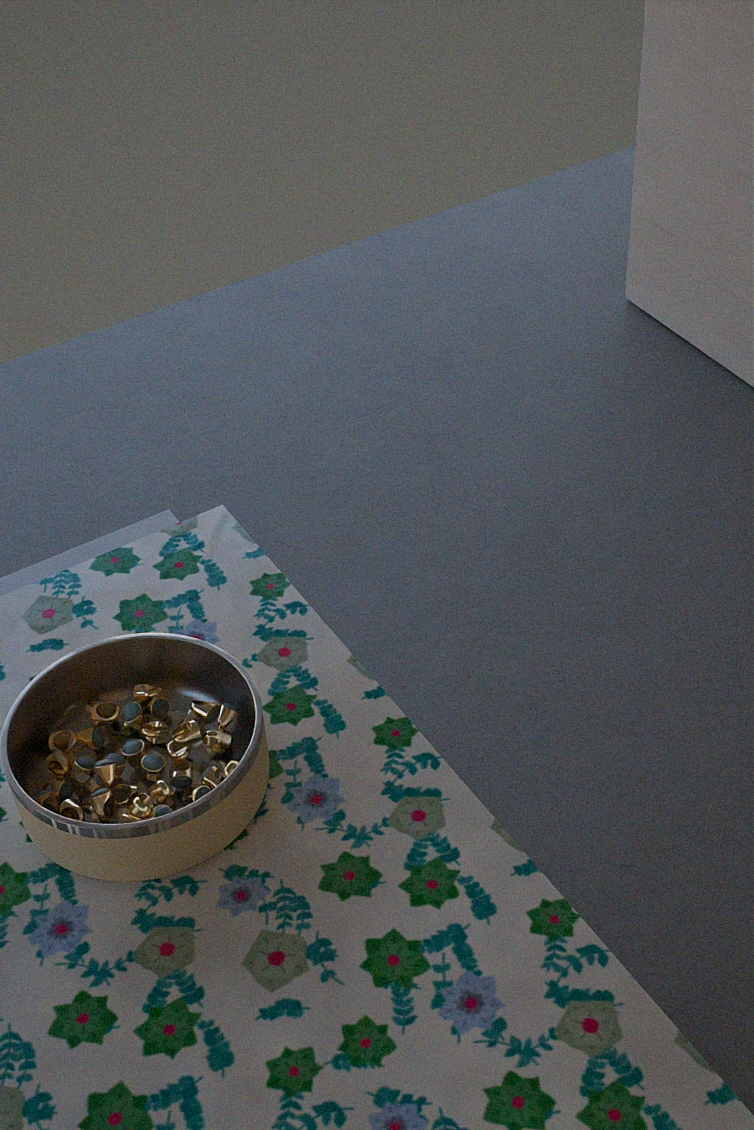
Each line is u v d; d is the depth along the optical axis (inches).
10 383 127.44
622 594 104.07
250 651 55.79
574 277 136.10
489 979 44.77
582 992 44.29
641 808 89.85
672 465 114.69
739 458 114.95
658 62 116.01
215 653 51.46
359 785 50.67
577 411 120.54
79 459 118.85
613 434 118.00
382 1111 41.75
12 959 46.09
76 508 114.17
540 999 44.18
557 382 123.73
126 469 117.57
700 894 85.01
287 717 53.18
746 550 106.92
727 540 107.83
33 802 46.73
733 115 110.81
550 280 135.90
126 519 112.88
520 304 133.08
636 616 102.35
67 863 47.79
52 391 126.23
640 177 123.69
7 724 49.30
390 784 50.63
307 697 53.87
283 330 131.70
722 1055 77.45
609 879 86.08
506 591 104.86
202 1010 44.43
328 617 103.72
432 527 110.48
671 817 89.23
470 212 146.15
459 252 140.45
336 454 117.75
